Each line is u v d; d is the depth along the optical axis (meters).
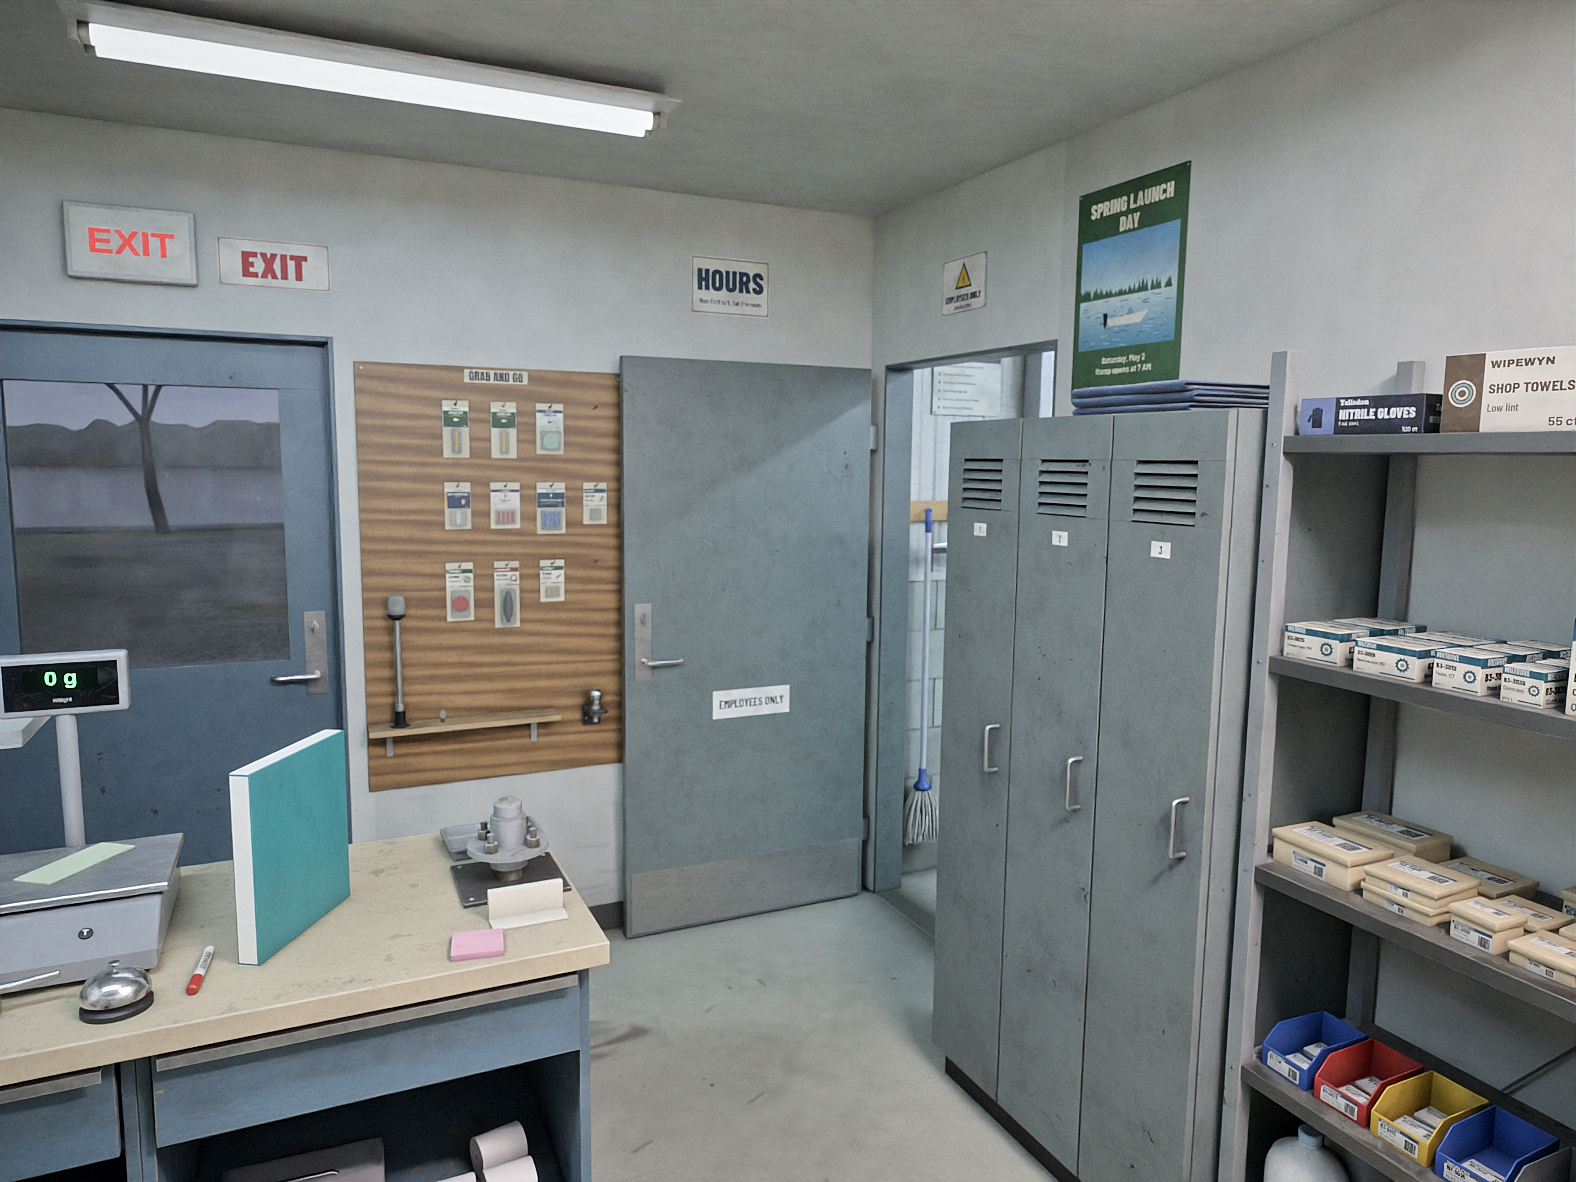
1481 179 1.905
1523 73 1.833
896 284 3.760
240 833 1.494
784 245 3.741
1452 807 1.999
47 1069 1.305
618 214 3.475
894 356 3.792
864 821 4.081
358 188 3.134
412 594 3.316
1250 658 1.960
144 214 2.874
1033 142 2.945
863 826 4.081
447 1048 1.552
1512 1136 1.731
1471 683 1.593
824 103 2.642
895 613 3.980
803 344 3.816
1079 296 2.885
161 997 1.429
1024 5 2.060
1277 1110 2.143
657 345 3.582
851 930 3.759
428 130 2.901
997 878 2.564
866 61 2.360
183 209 2.949
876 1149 2.567
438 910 1.712
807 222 3.769
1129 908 2.151
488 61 2.387
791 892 3.920
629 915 3.650
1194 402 2.105
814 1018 3.165
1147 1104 2.126
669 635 3.597
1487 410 1.555
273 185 3.038
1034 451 2.370
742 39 2.244
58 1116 1.344
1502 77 1.865
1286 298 2.288
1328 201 2.186
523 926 1.655
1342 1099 1.841
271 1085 1.451
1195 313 2.520
